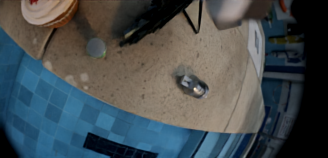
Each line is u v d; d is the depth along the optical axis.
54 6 0.064
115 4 0.123
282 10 0.676
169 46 0.151
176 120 0.160
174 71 0.155
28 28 0.080
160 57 0.146
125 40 0.112
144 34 0.114
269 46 1.488
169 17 0.112
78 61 0.109
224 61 0.207
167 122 0.154
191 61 0.167
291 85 1.360
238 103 0.258
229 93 0.224
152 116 0.144
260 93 0.429
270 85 2.198
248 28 0.289
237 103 0.255
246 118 0.328
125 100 0.130
